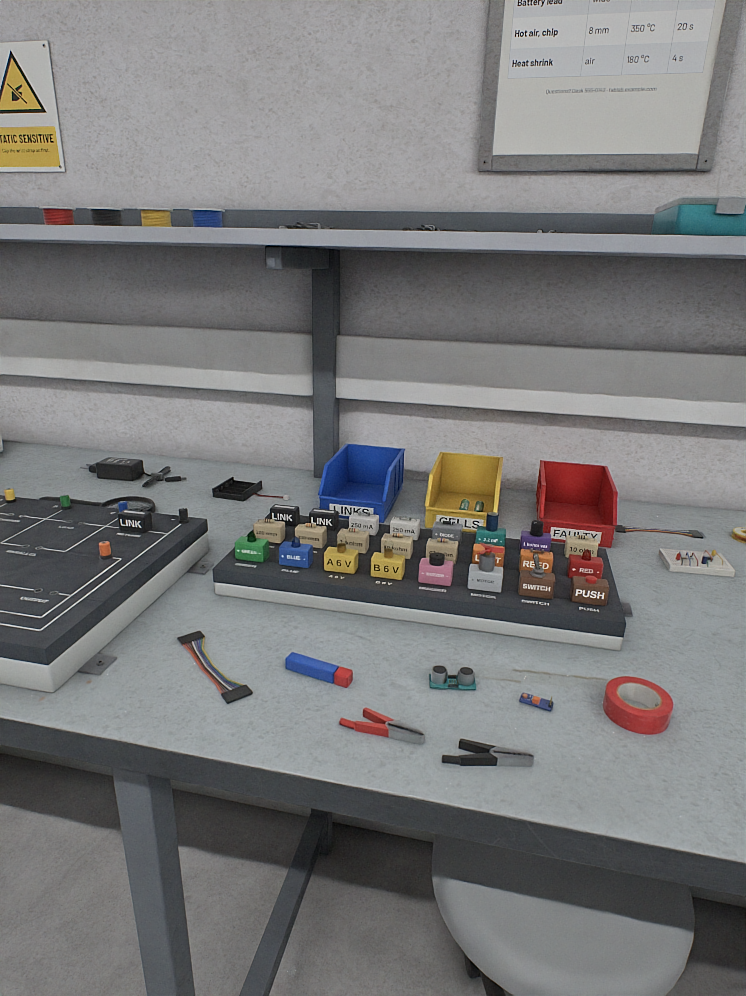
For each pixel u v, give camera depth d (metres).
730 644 0.699
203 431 1.271
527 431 1.129
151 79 1.066
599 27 0.905
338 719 0.570
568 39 0.918
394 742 0.545
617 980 0.693
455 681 0.621
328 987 1.199
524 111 0.960
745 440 1.055
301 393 1.156
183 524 0.847
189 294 1.180
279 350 1.137
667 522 1.027
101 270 1.202
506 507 1.073
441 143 1.004
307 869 1.296
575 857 0.473
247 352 1.152
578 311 1.044
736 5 0.859
